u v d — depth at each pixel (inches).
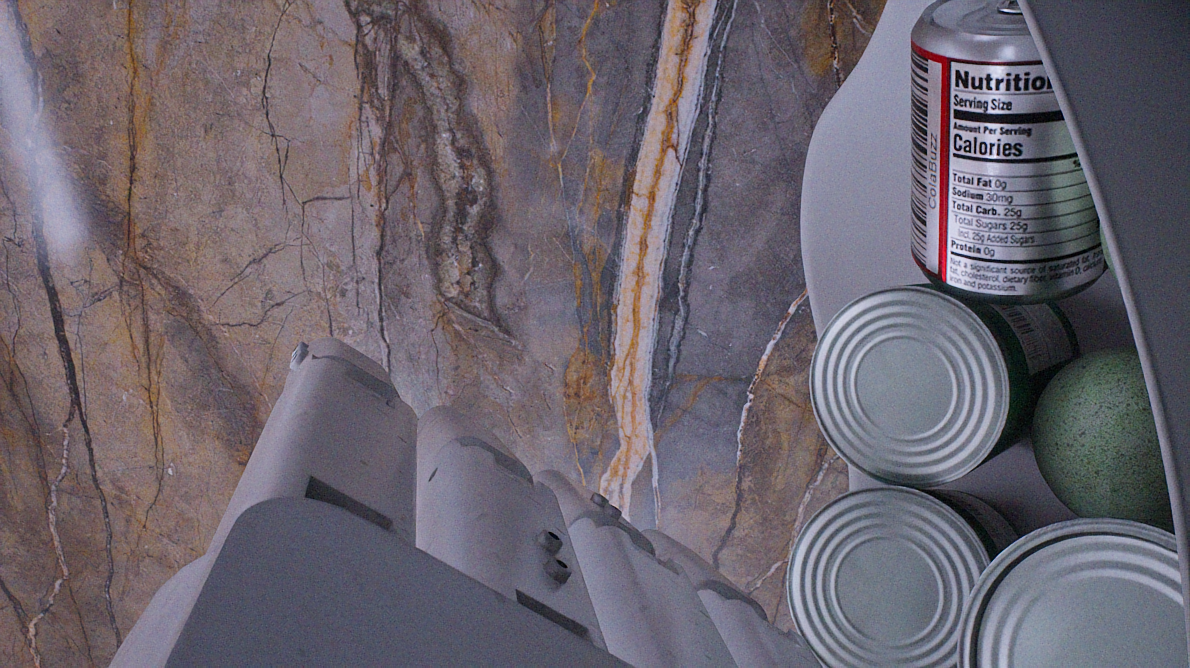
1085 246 12.77
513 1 19.77
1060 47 8.61
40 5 19.85
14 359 24.46
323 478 3.31
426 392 24.89
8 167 21.73
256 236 22.60
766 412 25.15
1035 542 9.50
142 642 2.28
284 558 2.17
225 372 24.61
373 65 20.48
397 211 22.24
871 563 13.77
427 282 23.21
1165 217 8.22
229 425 25.50
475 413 25.23
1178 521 7.47
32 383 24.84
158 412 25.29
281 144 21.41
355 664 2.04
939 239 13.38
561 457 25.97
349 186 21.93
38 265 23.04
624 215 22.25
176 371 24.61
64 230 22.55
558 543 4.04
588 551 4.85
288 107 20.97
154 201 22.15
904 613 13.46
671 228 22.42
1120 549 9.07
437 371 24.55
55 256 22.91
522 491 4.55
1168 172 8.40
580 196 22.02
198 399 25.06
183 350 24.27
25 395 25.04
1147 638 8.81
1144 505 13.14
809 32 20.05
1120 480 13.02
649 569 4.67
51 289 23.38
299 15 19.94
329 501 3.30
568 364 24.41
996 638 9.71
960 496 15.71
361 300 23.48
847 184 18.31
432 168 21.69
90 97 20.87
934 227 13.39
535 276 23.10
